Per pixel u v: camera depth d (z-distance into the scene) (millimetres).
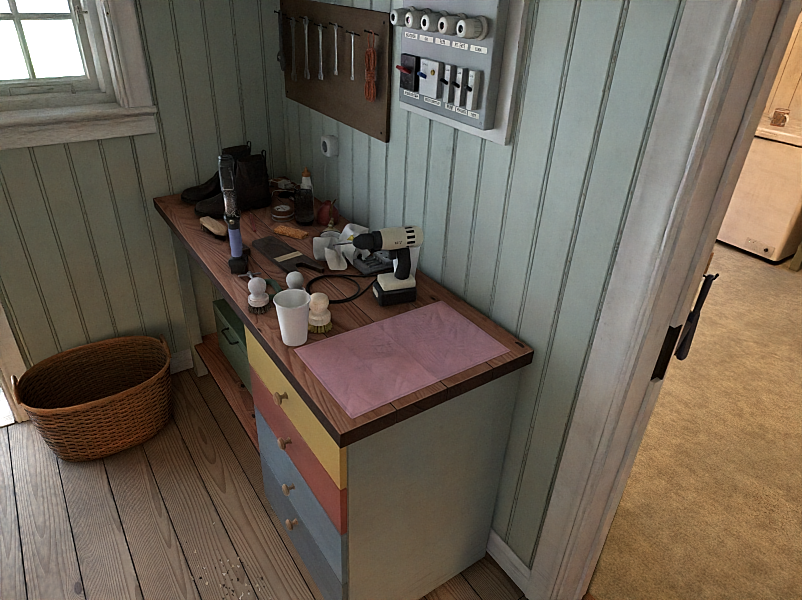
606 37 1048
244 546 1857
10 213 1960
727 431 2417
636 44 1003
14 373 2200
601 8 1041
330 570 1495
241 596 1713
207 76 2119
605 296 1210
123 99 1984
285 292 1376
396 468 1333
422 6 1377
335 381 1271
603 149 1116
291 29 1998
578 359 1321
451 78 1341
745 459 2280
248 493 2041
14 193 1940
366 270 1693
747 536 1966
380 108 1708
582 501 1415
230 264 1667
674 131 973
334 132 2024
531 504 1625
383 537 1442
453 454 1451
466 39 1282
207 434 2284
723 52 874
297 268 1728
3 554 1800
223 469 2132
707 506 2071
